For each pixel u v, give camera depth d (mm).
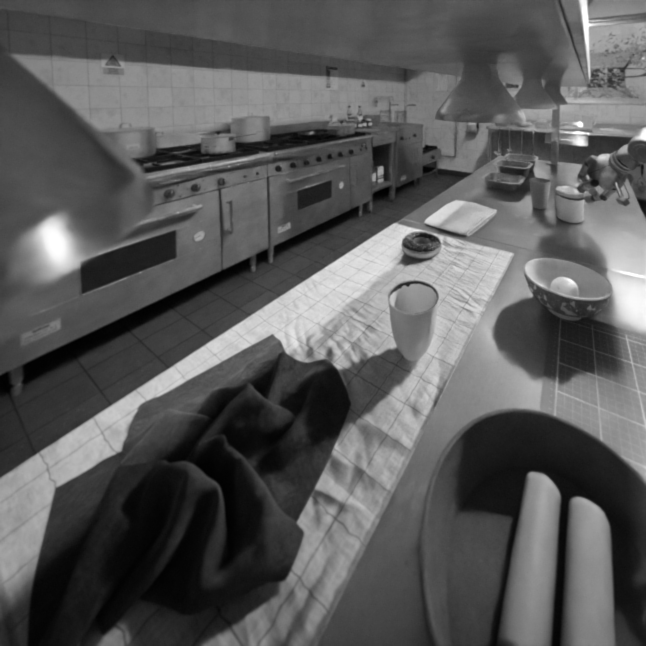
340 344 494
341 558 266
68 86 1894
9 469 1057
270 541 261
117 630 230
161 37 2294
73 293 1401
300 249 2567
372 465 333
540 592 228
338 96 3921
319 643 226
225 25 244
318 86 3629
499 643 211
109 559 250
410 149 4000
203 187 1860
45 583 250
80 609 230
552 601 229
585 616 217
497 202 1157
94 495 303
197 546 267
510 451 334
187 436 344
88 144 99
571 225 957
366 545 274
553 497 284
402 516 294
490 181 1322
